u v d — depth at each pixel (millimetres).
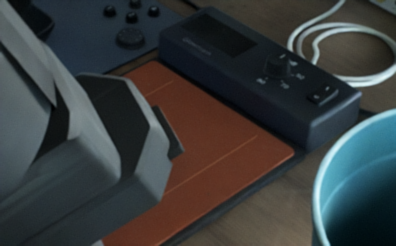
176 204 699
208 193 709
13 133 291
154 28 881
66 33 868
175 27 828
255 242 688
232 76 782
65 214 356
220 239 689
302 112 749
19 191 331
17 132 293
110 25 881
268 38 824
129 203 365
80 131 326
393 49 877
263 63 795
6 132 288
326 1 938
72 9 898
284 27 899
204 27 830
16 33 294
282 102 757
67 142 324
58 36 864
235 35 823
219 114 780
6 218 340
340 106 759
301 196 727
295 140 758
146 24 885
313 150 759
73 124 326
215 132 763
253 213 710
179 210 694
